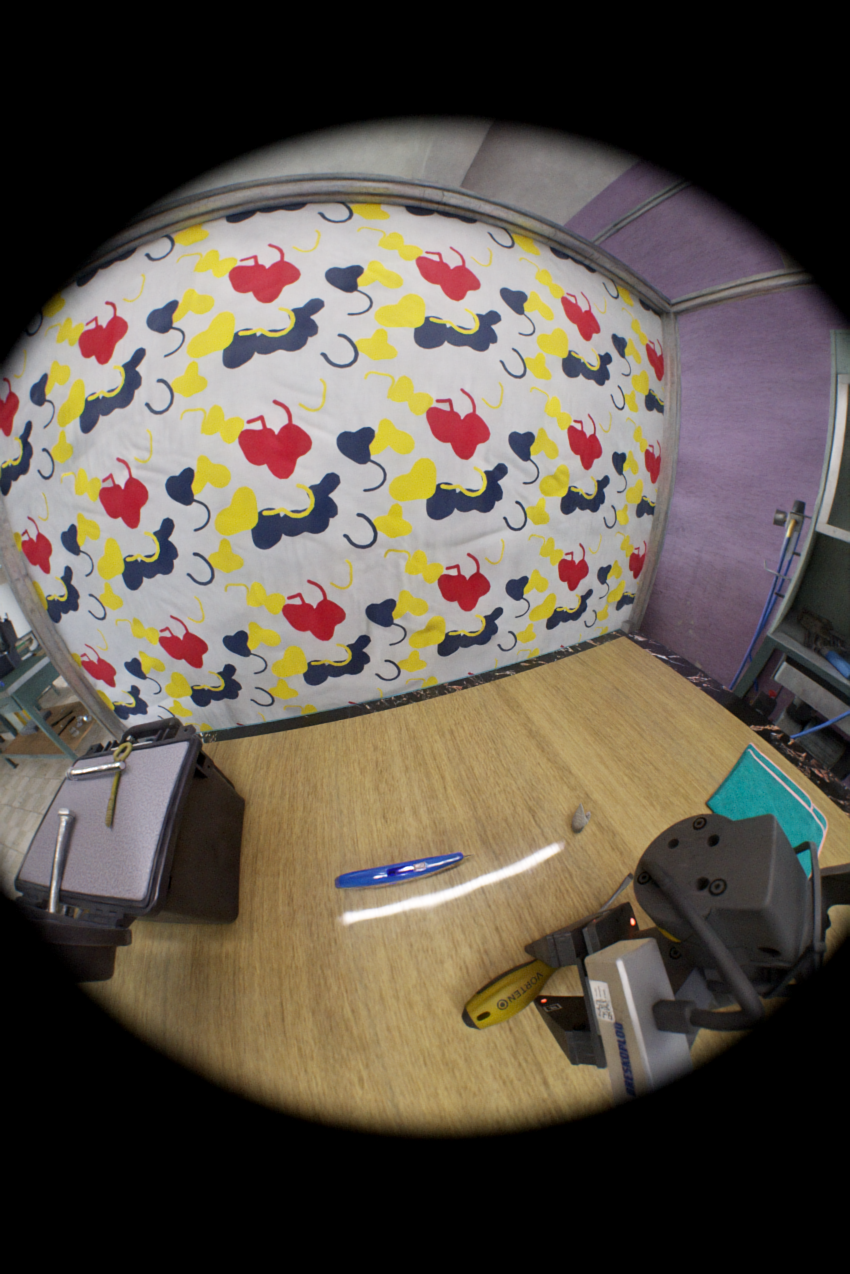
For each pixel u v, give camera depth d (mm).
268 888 177
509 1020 73
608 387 294
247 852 209
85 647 214
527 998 81
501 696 452
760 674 660
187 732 218
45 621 153
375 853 232
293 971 104
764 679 641
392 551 344
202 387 159
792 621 395
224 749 346
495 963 124
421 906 180
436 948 141
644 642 553
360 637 391
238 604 303
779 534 504
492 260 155
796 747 200
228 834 201
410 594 383
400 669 445
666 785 251
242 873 184
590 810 252
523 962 121
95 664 232
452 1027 72
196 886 115
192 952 83
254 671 357
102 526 171
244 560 281
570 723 381
